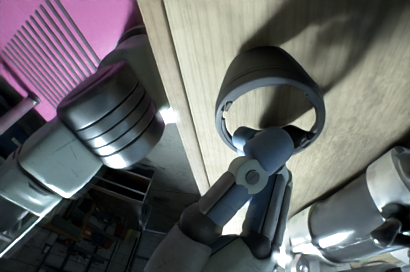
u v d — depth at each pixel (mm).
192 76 155
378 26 98
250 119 176
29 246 2058
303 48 121
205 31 126
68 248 2532
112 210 2026
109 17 364
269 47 122
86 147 259
